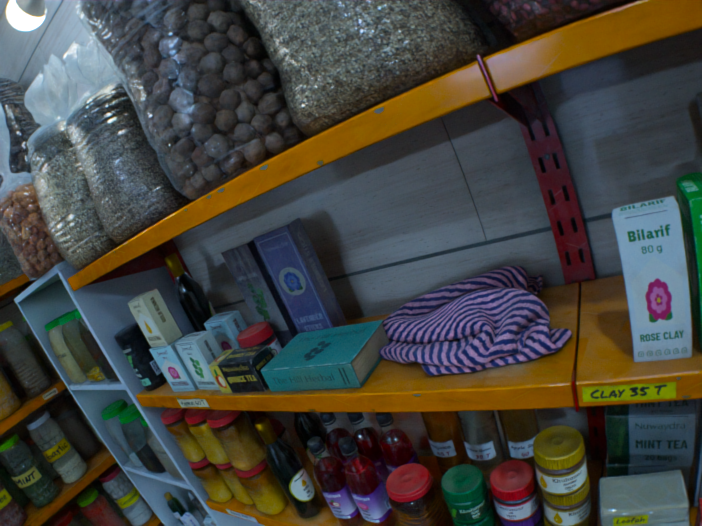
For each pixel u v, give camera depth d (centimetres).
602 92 45.4
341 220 83.5
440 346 57.4
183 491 170.8
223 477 111.0
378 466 86.1
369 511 79.4
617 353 40.4
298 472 92.3
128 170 69.3
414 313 69.8
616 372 38.2
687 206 28.8
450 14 34.8
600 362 40.9
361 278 87.6
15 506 147.5
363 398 61.7
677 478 43.2
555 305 55.9
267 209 93.1
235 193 56.7
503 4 30.6
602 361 40.8
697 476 46.8
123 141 68.8
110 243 88.8
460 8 35.6
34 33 107.9
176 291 105.5
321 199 83.7
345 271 89.1
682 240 29.4
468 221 68.1
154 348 95.2
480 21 40.1
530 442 68.3
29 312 138.4
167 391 102.3
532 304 50.5
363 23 35.9
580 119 49.3
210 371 86.5
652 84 40.4
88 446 179.8
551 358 46.4
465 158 63.1
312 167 47.9
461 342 56.5
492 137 58.7
